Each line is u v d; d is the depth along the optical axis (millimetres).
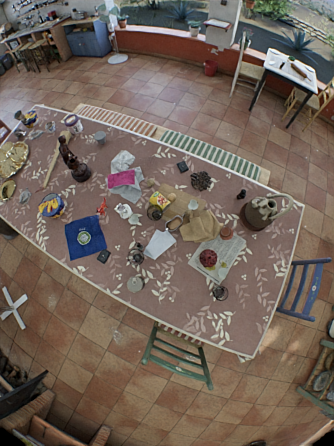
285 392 1240
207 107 2311
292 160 2058
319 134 2222
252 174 1435
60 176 1151
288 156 2076
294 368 1331
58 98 2462
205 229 985
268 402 1218
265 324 862
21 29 2247
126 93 2419
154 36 2374
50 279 1649
